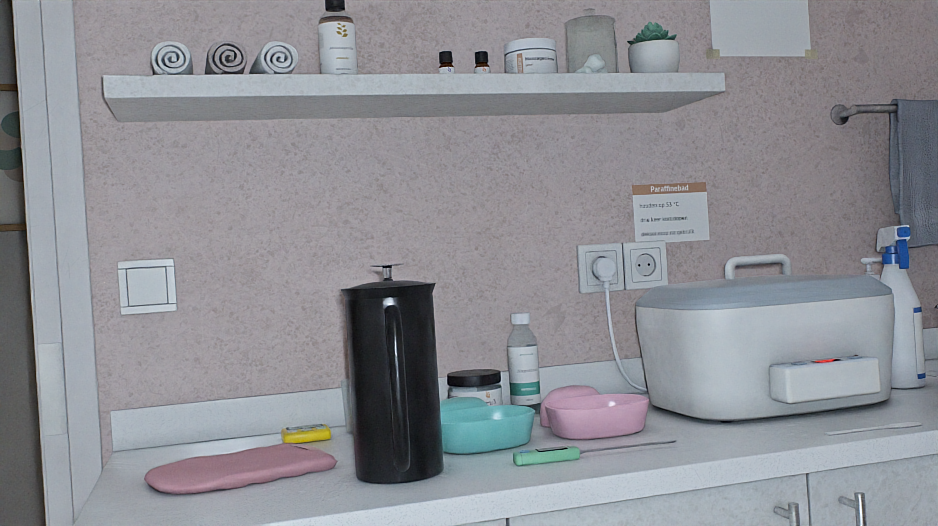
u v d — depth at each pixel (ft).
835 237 5.664
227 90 4.015
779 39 5.569
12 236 8.952
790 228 5.574
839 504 3.702
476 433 3.811
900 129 5.489
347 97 4.220
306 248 4.750
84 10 4.467
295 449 3.921
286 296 4.718
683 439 3.852
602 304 5.216
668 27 5.362
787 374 3.964
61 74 4.396
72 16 4.416
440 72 4.666
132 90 3.905
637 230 5.280
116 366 4.482
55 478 4.397
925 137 5.546
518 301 5.073
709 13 5.440
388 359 3.243
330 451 4.070
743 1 5.502
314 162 4.769
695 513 3.518
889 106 5.506
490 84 4.357
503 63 5.071
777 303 4.103
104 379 4.466
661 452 3.636
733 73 5.479
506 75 4.381
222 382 4.622
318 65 4.783
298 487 3.437
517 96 4.481
